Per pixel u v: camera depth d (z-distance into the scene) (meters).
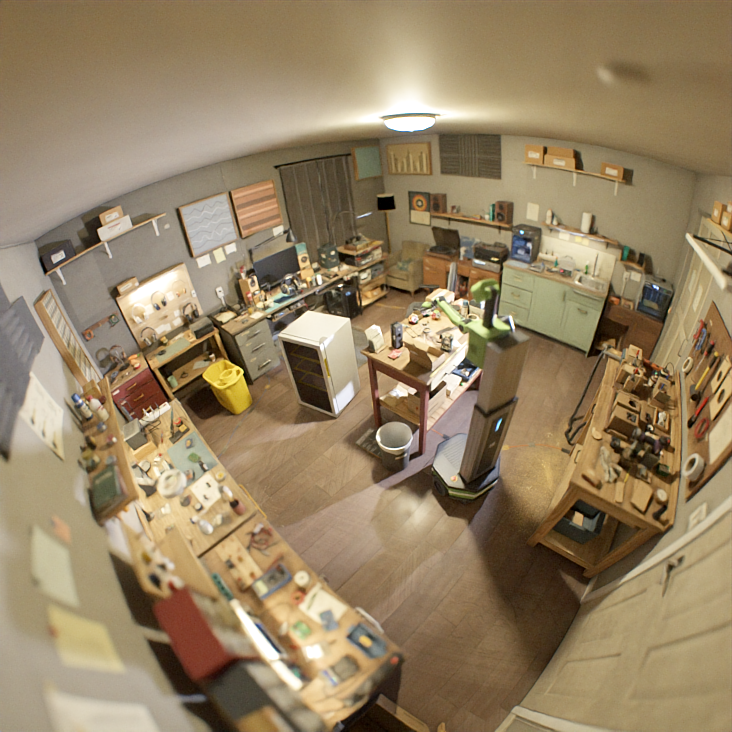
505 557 1.747
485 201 3.592
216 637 0.596
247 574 1.183
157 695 0.406
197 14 0.166
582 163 2.396
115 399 2.534
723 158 0.486
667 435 1.260
